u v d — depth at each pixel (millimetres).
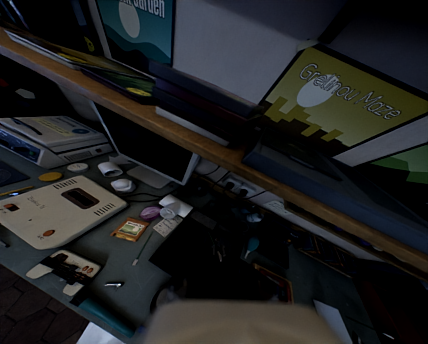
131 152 462
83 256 297
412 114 198
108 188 456
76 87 150
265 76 243
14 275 647
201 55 261
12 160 411
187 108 134
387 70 179
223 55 245
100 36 322
